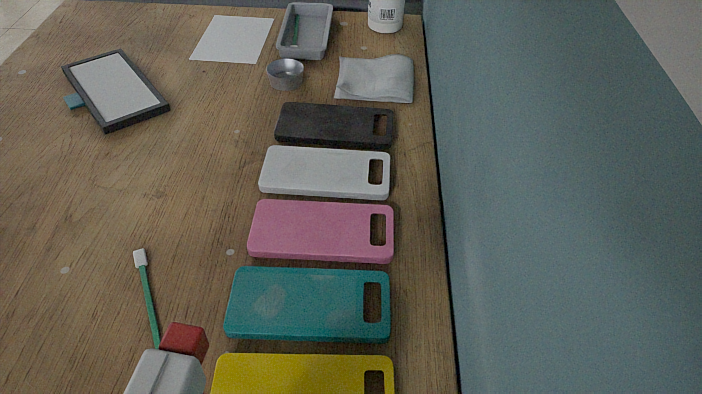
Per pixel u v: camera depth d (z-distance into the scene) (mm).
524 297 292
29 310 482
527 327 284
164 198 589
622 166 189
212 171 622
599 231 204
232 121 692
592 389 203
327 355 447
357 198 594
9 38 2542
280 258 533
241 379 430
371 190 591
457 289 489
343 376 434
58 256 527
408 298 503
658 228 164
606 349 194
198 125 684
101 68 755
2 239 541
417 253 542
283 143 662
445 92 626
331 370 438
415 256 540
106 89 718
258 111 709
